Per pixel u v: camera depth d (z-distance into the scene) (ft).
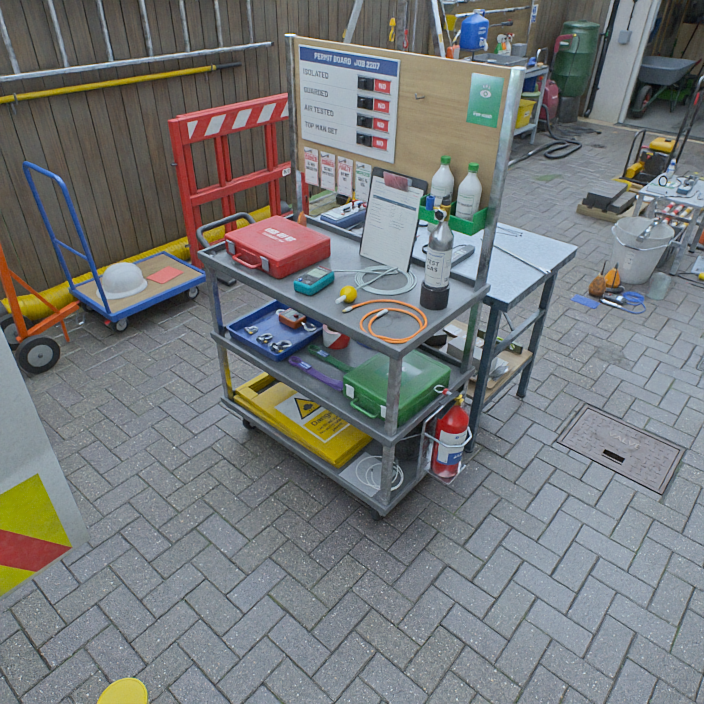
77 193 10.643
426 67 5.383
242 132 12.970
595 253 13.380
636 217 12.255
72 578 6.357
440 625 6.006
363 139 6.181
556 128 22.588
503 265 7.068
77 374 9.320
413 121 5.740
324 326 7.166
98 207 11.070
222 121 10.697
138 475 7.603
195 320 10.707
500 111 5.100
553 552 6.752
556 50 21.331
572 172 18.184
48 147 9.930
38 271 10.673
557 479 7.670
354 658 5.699
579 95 22.772
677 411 8.840
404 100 5.700
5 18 8.713
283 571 6.473
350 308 5.736
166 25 10.655
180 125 10.060
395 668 5.628
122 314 9.925
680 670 5.661
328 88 6.239
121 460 7.818
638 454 8.084
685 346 10.301
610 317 11.065
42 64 9.345
